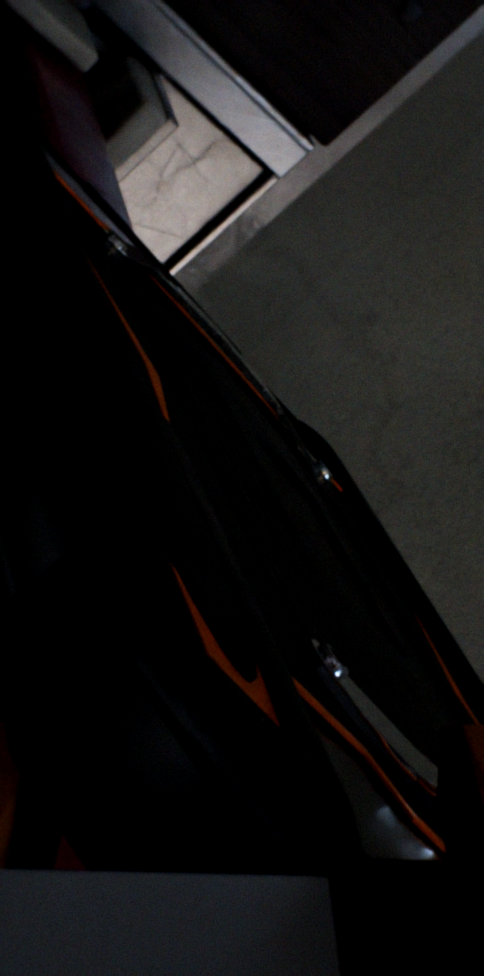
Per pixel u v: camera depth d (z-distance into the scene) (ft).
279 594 0.643
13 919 0.291
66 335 0.629
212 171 2.218
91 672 0.431
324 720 0.540
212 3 2.049
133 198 2.218
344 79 2.150
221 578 0.518
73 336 0.633
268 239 4.784
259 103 2.157
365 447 5.340
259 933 0.289
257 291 4.886
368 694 0.636
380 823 0.510
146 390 0.645
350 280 4.931
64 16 1.910
